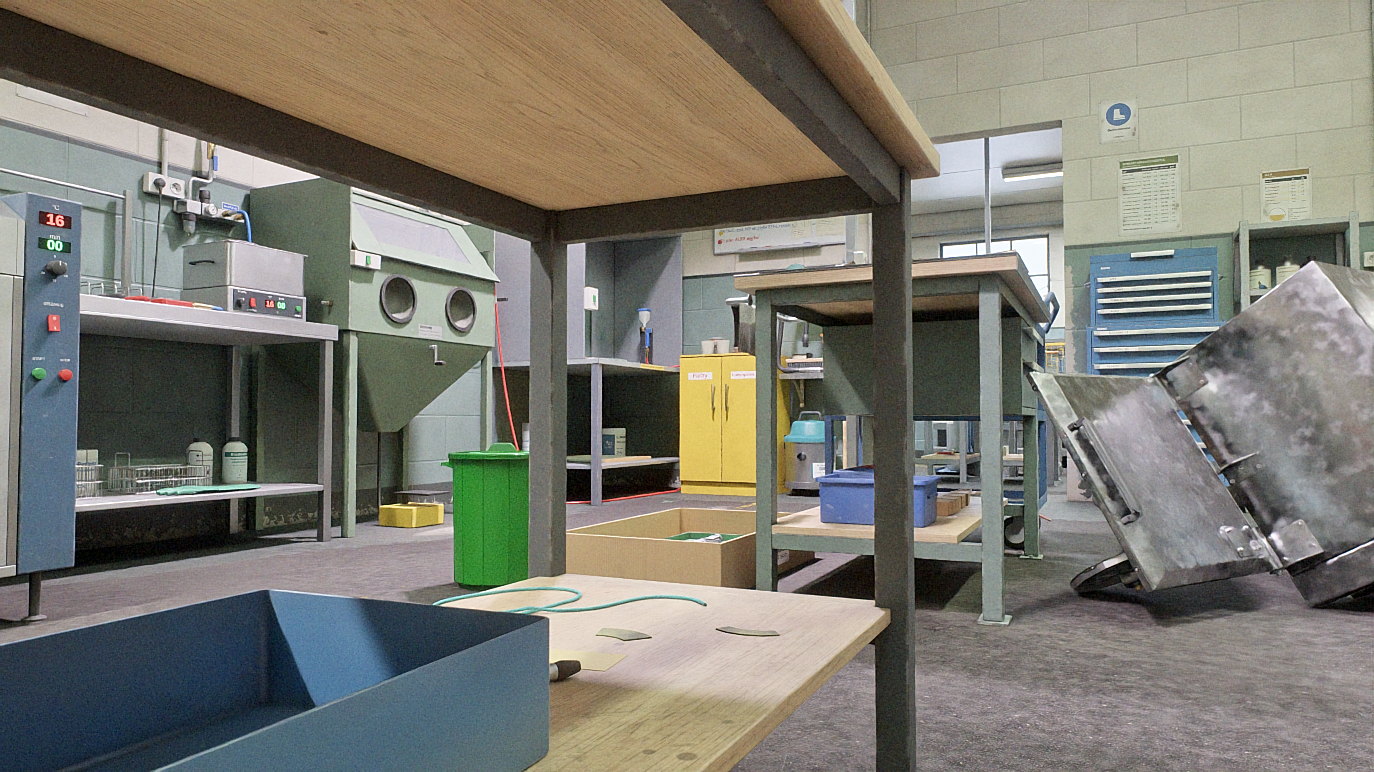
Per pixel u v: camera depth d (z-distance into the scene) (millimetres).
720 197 1146
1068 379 2243
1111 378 2341
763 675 754
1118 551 3137
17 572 1980
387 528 3823
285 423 3962
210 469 3402
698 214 1159
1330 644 1830
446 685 477
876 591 1033
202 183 3566
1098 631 1945
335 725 403
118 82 711
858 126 864
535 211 1227
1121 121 5023
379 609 632
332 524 3972
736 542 2377
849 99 822
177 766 331
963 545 2050
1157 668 1654
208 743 587
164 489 2951
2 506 1954
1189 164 4871
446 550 3171
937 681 1573
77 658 545
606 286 6165
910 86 5553
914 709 1040
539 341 1251
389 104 834
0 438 1952
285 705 662
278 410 3929
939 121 5469
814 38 690
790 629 920
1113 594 2360
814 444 5390
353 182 941
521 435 5546
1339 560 2134
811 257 5803
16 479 1979
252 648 663
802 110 724
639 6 637
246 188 3799
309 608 657
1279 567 2212
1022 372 2570
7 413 1965
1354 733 1309
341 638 644
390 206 4004
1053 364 9552
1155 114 4951
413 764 452
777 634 892
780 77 659
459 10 643
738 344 2457
